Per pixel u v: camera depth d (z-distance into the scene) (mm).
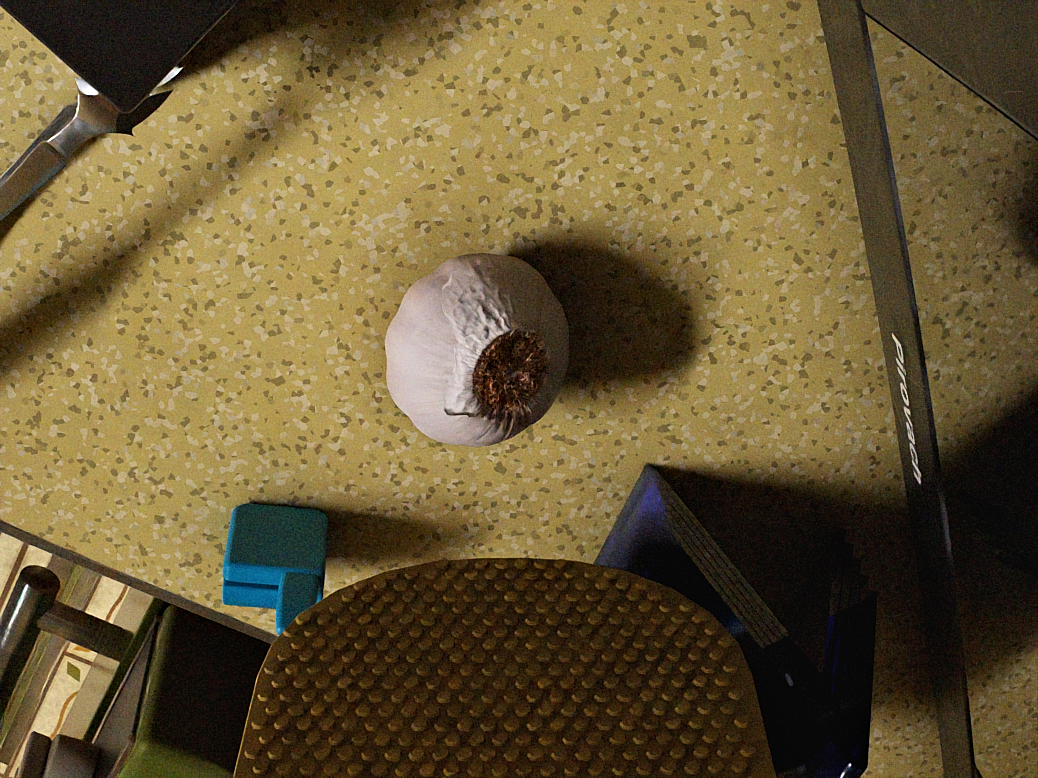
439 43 404
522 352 411
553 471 474
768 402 467
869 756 546
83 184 416
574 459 472
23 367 442
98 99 357
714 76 414
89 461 460
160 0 341
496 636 282
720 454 475
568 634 282
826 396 468
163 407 452
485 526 482
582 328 450
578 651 277
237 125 411
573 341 452
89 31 343
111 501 467
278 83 406
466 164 422
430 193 426
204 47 399
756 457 477
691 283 445
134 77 350
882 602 510
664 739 252
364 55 404
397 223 429
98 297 433
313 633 282
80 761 632
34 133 407
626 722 256
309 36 400
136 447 458
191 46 347
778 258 443
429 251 434
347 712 260
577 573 301
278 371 449
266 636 496
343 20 399
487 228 432
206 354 445
